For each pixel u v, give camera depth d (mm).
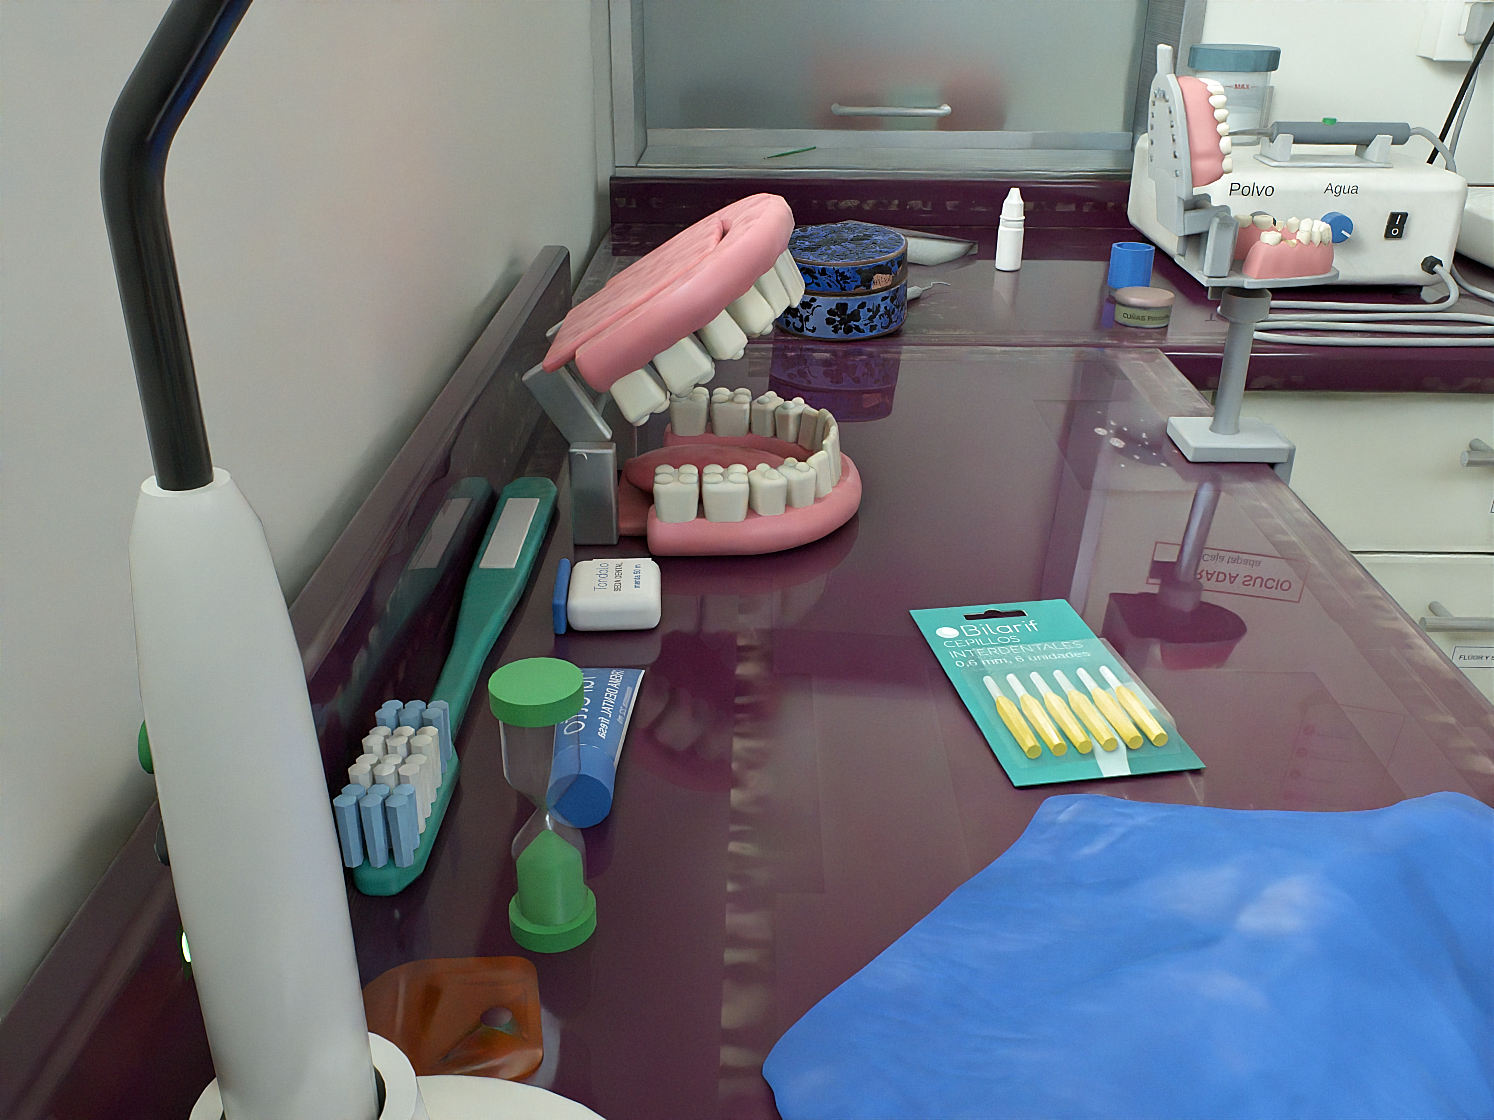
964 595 608
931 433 803
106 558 351
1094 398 866
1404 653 562
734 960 392
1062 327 1021
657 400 602
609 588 573
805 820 454
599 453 633
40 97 317
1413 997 332
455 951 394
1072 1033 332
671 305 583
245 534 200
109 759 354
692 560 640
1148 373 916
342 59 544
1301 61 1331
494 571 602
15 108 307
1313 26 1317
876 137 1484
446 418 611
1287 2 1308
